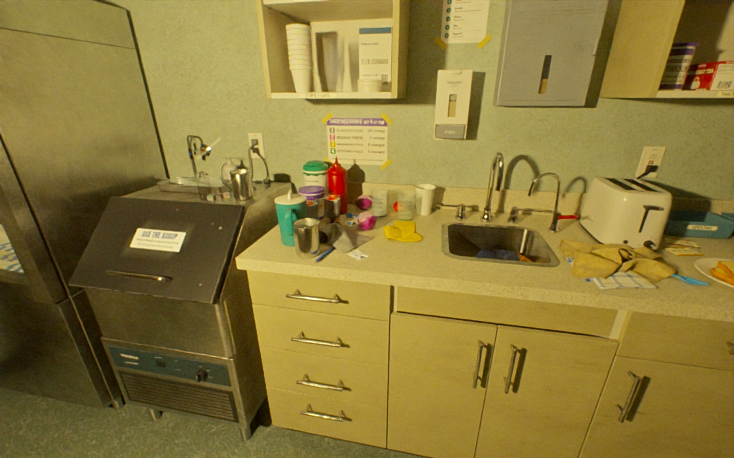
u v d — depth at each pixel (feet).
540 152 4.205
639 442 3.265
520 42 3.541
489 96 4.085
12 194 3.435
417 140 4.459
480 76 4.023
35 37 3.525
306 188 4.203
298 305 3.499
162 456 4.346
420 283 2.946
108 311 3.904
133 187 4.804
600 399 3.173
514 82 3.692
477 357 3.118
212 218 3.767
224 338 3.685
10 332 4.363
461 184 4.560
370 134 4.548
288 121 4.725
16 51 3.377
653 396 3.041
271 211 4.426
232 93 4.739
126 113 4.613
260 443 4.506
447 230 3.914
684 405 3.011
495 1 3.716
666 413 3.080
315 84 4.390
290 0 3.252
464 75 3.766
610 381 3.074
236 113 4.840
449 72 3.765
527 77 3.649
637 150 3.978
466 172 4.485
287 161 4.960
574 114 3.972
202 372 3.905
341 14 3.734
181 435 4.615
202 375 3.889
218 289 3.443
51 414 4.926
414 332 3.322
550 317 3.026
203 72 4.710
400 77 3.508
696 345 2.776
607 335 2.977
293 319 3.587
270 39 3.501
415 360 3.455
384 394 3.731
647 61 2.976
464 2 3.775
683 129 3.806
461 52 3.969
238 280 3.773
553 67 3.565
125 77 4.559
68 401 4.720
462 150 4.389
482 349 3.069
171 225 3.813
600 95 3.806
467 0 3.762
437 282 2.907
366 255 3.299
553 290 2.714
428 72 4.123
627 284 2.743
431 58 4.058
